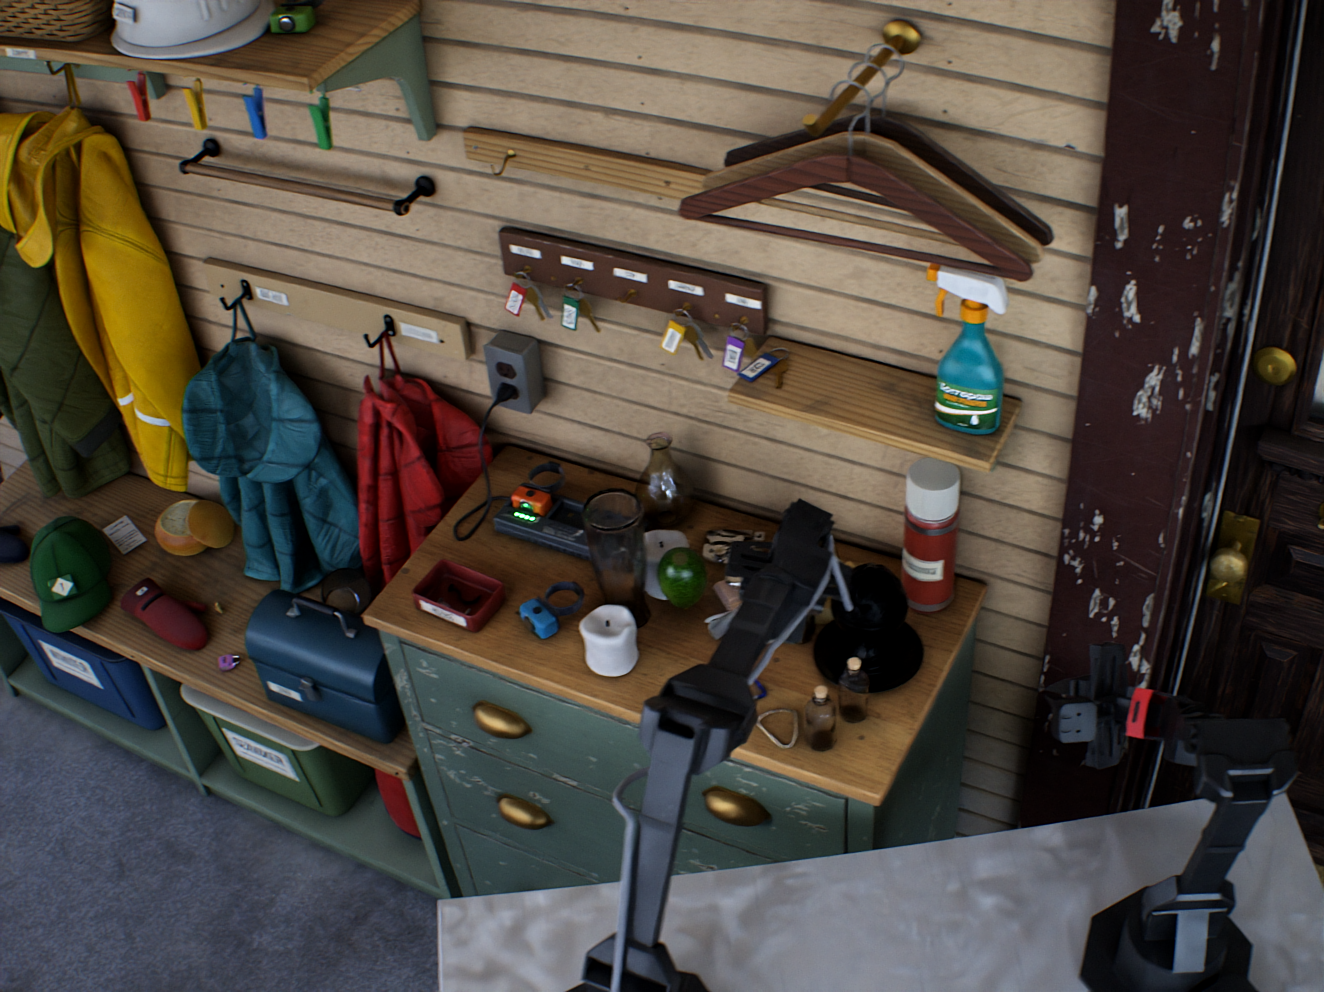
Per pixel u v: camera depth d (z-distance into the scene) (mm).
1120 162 1678
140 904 2860
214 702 2808
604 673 2127
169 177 2434
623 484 2415
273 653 2526
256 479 2592
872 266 1971
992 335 1963
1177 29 1538
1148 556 2041
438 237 2259
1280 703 2366
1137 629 2136
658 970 1617
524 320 2302
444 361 2444
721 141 1939
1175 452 1911
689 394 2260
